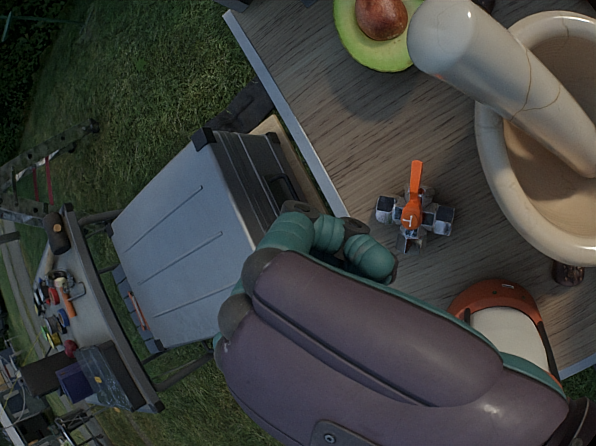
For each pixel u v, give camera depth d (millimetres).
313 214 114
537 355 123
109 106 1651
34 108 2458
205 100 1272
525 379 51
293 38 266
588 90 121
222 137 479
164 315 590
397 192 250
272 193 525
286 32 268
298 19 259
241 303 91
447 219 212
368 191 262
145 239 572
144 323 1272
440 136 224
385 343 61
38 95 2369
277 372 74
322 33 252
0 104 2092
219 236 471
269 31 276
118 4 1504
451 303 229
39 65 2118
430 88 220
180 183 494
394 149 244
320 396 67
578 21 81
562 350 191
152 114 1458
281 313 72
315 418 67
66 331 825
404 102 232
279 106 286
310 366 70
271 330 79
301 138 281
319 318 67
